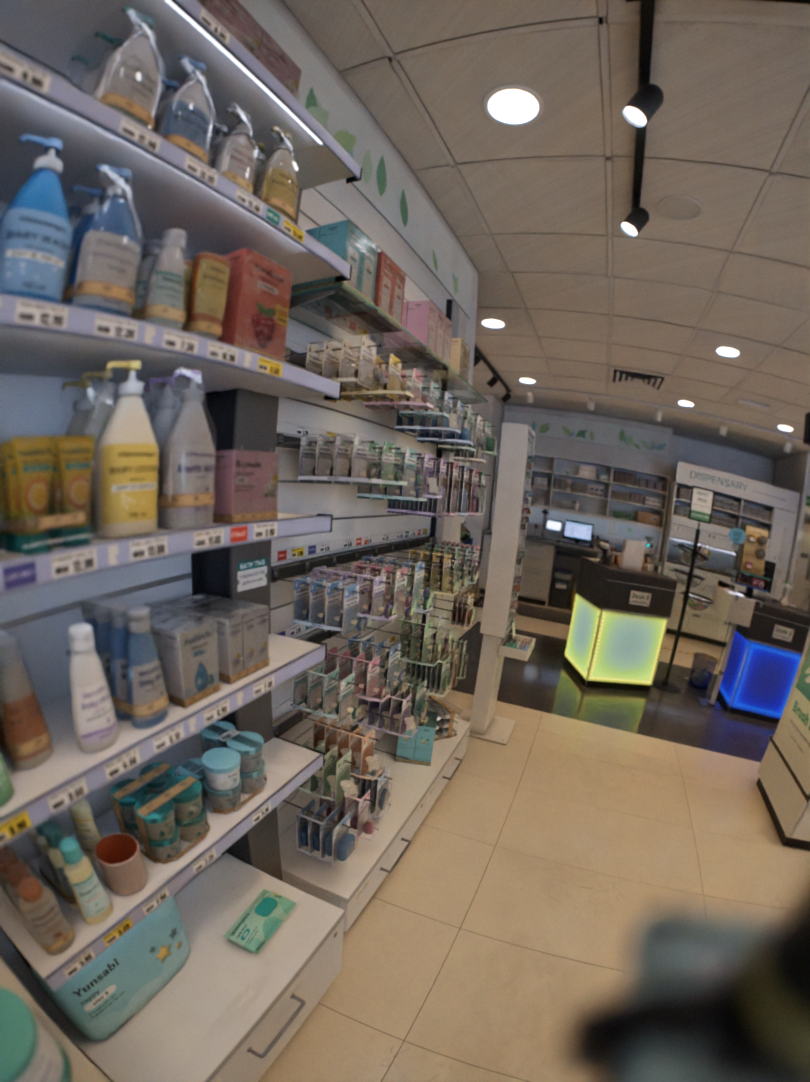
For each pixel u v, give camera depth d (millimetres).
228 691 778
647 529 5798
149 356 509
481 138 974
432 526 2182
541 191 1240
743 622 3018
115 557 498
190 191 408
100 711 552
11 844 616
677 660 4506
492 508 6503
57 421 562
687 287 1681
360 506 1529
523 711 3157
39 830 552
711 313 1860
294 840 1495
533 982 1224
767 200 815
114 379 605
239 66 320
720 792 2206
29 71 145
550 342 3208
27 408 506
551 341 3178
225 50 281
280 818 1482
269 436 905
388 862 1578
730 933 72
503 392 5420
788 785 1815
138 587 819
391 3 443
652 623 3409
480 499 1933
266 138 504
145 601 844
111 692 639
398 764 1989
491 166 1134
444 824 2022
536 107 764
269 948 946
